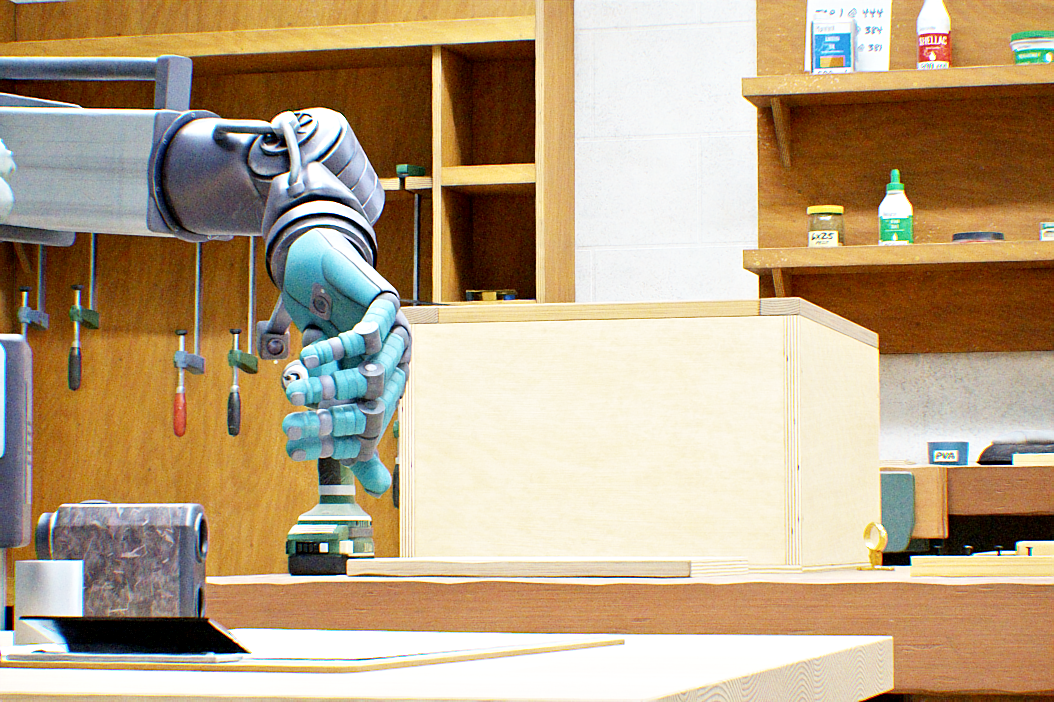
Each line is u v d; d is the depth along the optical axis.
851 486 3.465
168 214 1.796
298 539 3.076
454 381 3.230
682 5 5.893
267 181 1.723
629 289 5.887
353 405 1.572
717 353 3.154
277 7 6.100
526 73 5.948
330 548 3.066
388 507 5.971
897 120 5.741
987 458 5.228
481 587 2.871
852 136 5.763
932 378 5.715
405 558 3.057
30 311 6.034
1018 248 5.499
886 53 5.754
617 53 5.923
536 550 3.194
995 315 5.668
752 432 3.139
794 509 3.122
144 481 6.116
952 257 5.531
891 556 5.715
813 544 3.189
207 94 6.130
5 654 1.227
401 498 3.238
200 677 1.112
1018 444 5.210
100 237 6.175
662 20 5.902
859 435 3.535
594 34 5.938
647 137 5.896
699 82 5.874
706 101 5.868
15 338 2.282
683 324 3.166
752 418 3.139
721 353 3.153
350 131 1.738
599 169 5.918
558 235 5.767
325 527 3.081
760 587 2.798
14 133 1.869
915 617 2.757
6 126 1.874
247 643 1.337
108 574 1.558
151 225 1.790
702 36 5.878
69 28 6.223
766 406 3.136
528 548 3.197
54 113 1.847
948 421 5.702
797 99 5.704
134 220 1.798
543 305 3.209
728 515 3.140
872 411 3.646
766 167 5.805
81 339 6.173
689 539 3.150
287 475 6.033
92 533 1.561
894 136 5.741
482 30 5.720
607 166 5.914
